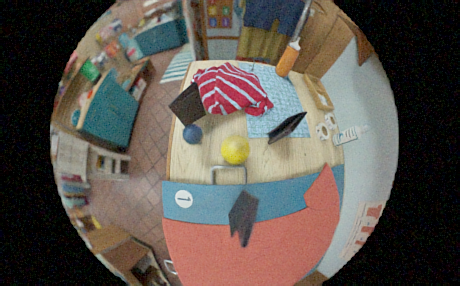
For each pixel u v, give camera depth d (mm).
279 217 194
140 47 1439
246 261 147
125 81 1004
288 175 248
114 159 838
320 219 175
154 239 766
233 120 289
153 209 923
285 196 212
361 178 135
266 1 168
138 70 1062
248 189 219
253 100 262
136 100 1219
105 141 791
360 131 139
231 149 188
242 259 151
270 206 206
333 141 276
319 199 199
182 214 196
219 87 250
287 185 221
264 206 206
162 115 1285
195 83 202
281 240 167
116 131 845
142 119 1266
